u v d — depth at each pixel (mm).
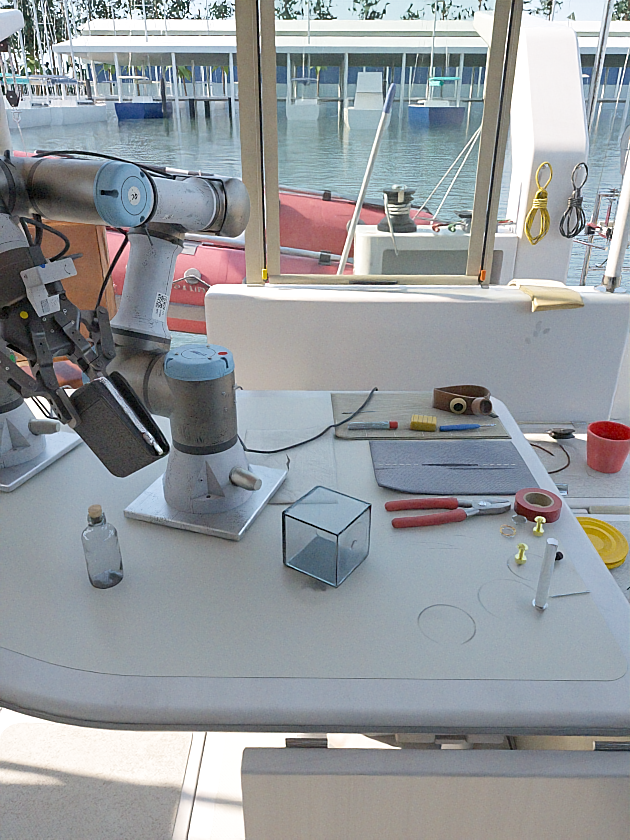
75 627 698
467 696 618
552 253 2479
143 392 847
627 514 1401
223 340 1693
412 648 672
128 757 1358
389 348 1699
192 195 768
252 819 612
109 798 1277
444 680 636
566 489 1455
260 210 1632
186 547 826
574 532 859
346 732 602
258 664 652
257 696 617
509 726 601
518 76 2459
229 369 828
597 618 713
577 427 1753
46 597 741
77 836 1211
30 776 1319
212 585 760
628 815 605
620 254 1636
